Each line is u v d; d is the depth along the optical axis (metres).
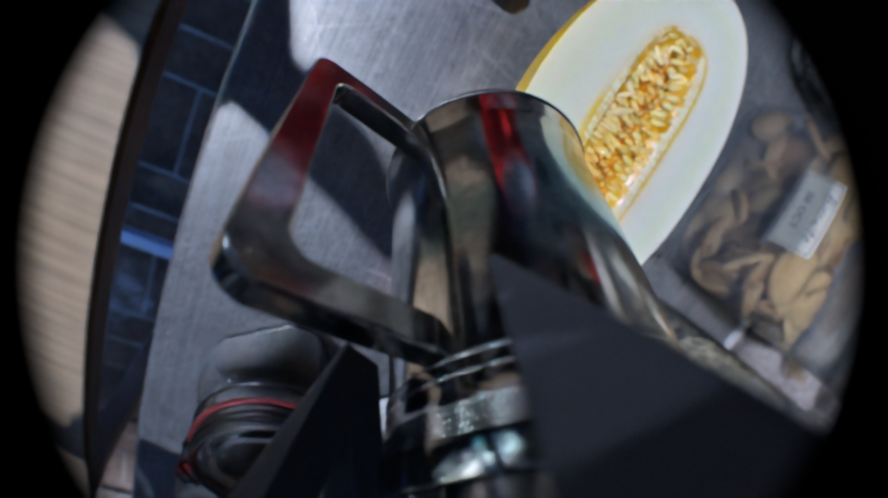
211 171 0.234
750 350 0.426
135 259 1.089
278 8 0.201
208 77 0.922
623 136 0.213
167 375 0.295
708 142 0.221
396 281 0.109
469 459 0.058
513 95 0.130
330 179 0.254
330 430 0.068
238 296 0.060
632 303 0.078
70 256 0.270
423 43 0.227
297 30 0.209
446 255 0.092
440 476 0.059
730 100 0.211
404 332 0.074
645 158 0.220
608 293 0.077
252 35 0.204
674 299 0.385
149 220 1.049
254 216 0.063
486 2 0.223
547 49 0.183
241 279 0.058
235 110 0.221
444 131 0.126
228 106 0.219
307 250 0.273
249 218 0.063
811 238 0.221
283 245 0.065
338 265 0.284
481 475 0.055
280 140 0.079
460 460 0.058
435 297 0.087
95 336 0.333
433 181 0.114
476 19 0.227
